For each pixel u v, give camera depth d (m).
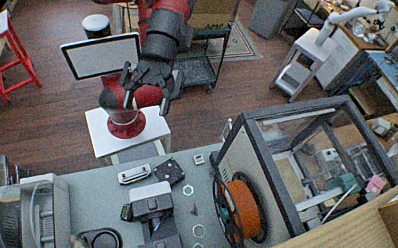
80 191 0.757
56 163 1.636
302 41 1.925
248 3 3.441
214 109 2.176
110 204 0.754
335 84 2.557
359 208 0.293
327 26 1.780
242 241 0.457
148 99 0.806
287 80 2.319
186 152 0.909
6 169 1.229
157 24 0.413
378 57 1.939
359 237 0.269
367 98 2.324
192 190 0.828
